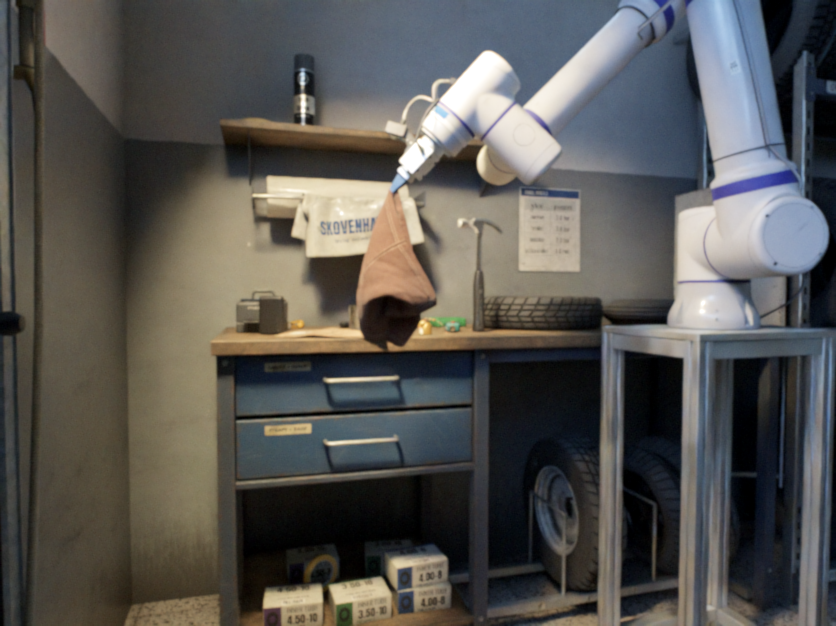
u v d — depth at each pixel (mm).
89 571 1363
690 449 1170
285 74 1878
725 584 1547
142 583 1811
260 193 1772
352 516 1989
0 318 619
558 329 1669
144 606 1797
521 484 2163
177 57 1787
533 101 1247
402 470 1440
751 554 2166
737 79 1099
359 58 1943
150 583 1817
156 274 1792
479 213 2080
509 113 1078
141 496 1802
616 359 1413
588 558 1638
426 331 1494
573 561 1713
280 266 1895
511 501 2154
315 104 1908
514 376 2140
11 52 707
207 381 1844
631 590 1776
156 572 1821
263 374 1353
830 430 1271
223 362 1309
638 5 1236
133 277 1775
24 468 995
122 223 1726
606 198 2222
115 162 1645
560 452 1787
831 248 2380
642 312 1770
